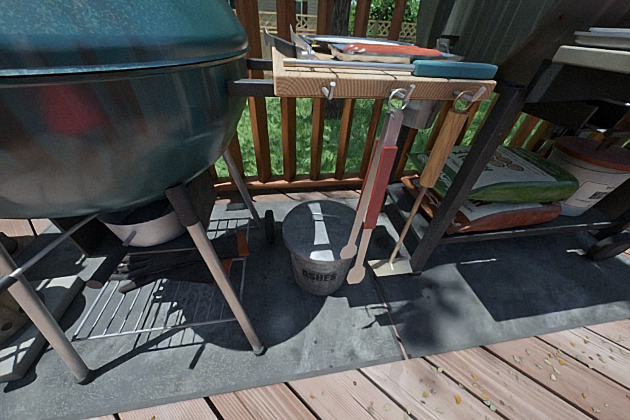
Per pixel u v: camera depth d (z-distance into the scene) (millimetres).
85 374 594
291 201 1262
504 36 452
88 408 570
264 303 805
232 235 790
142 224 485
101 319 733
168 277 662
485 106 5454
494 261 1015
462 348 728
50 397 582
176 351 676
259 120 1036
